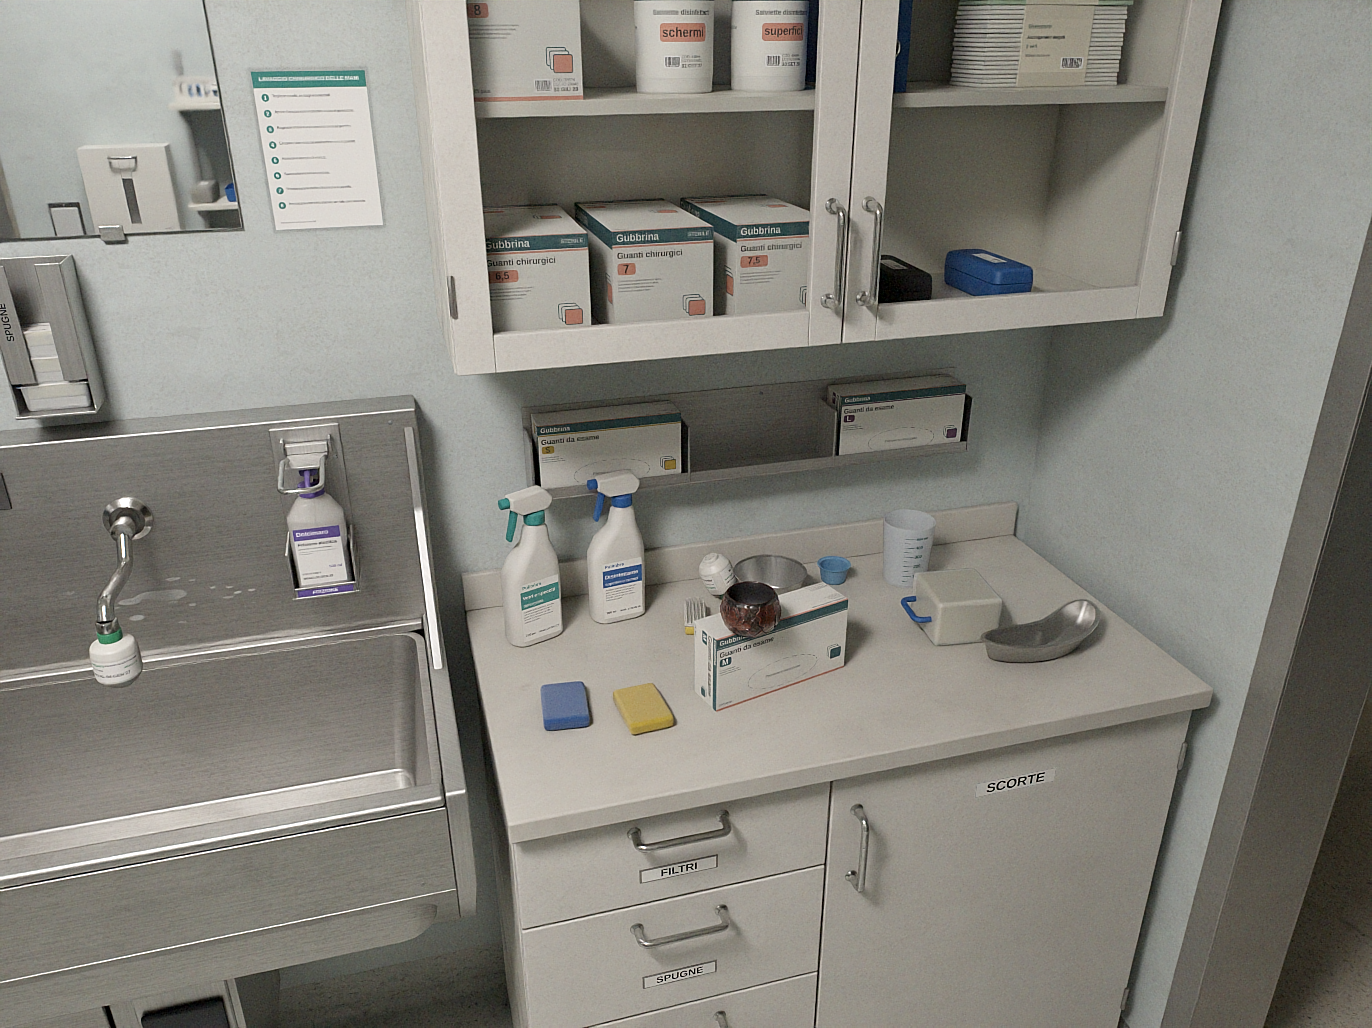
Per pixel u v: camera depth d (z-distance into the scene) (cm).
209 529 162.2
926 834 163.4
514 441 178.2
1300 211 143.2
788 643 161.8
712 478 182.7
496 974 224.5
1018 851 171.0
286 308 159.6
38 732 165.1
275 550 166.5
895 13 134.6
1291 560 150.8
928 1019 182.0
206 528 162.0
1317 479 144.9
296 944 144.8
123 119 143.3
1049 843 172.3
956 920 173.5
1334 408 140.9
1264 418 153.4
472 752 200.8
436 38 121.2
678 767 147.5
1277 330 149.2
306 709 176.0
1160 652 174.1
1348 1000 220.0
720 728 155.6
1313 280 142.5
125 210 147.7
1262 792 163.9
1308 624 151.3
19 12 135.5
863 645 176.3
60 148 142.7
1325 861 256.4
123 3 138.2
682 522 193.5
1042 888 176.4
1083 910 181.8
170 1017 153.2
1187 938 182.2
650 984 159.4
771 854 155.8
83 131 142.6
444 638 189.4
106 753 169.0
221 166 148.9
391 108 152.7
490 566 186.3
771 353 184.9
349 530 168.1
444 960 219.1
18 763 165.7
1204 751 173.6
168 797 173.9
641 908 152.9
